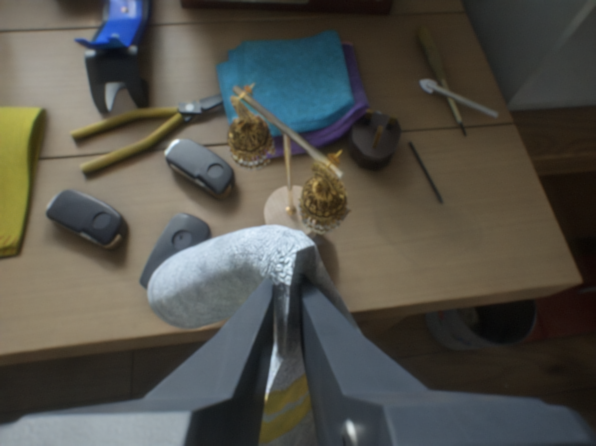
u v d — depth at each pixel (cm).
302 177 36.4
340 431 7.3
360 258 33.3
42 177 34.9
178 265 20.6
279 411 13.5
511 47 61.5
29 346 28.8
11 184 33.3
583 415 110.0
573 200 113.2
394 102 41.0
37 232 32.6
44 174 35.0
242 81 38.9
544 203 36.7
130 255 32.2
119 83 39.8
